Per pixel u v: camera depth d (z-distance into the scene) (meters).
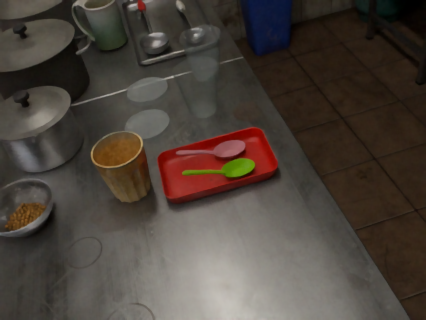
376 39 2.567
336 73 2.392
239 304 0.612
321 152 1.992
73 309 0.644
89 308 0.641
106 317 0.627
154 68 1.073
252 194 0.748
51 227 0.761
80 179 0.835
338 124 2.106
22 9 1.108
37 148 0.822
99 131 0.930
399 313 0.571
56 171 0.861
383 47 2.500
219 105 0.934
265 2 2.385
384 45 2.512
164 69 1.064
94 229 0.744
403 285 1.498
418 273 1.521
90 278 0.677
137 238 0.718
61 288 0.672
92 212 0.772
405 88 2.221
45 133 0.812
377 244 1.623
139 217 0.748
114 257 0.698
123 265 0.685
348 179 1.859
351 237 0.661
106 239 0.725
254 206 0.729
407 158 1.893
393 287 1.498
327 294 0.604
